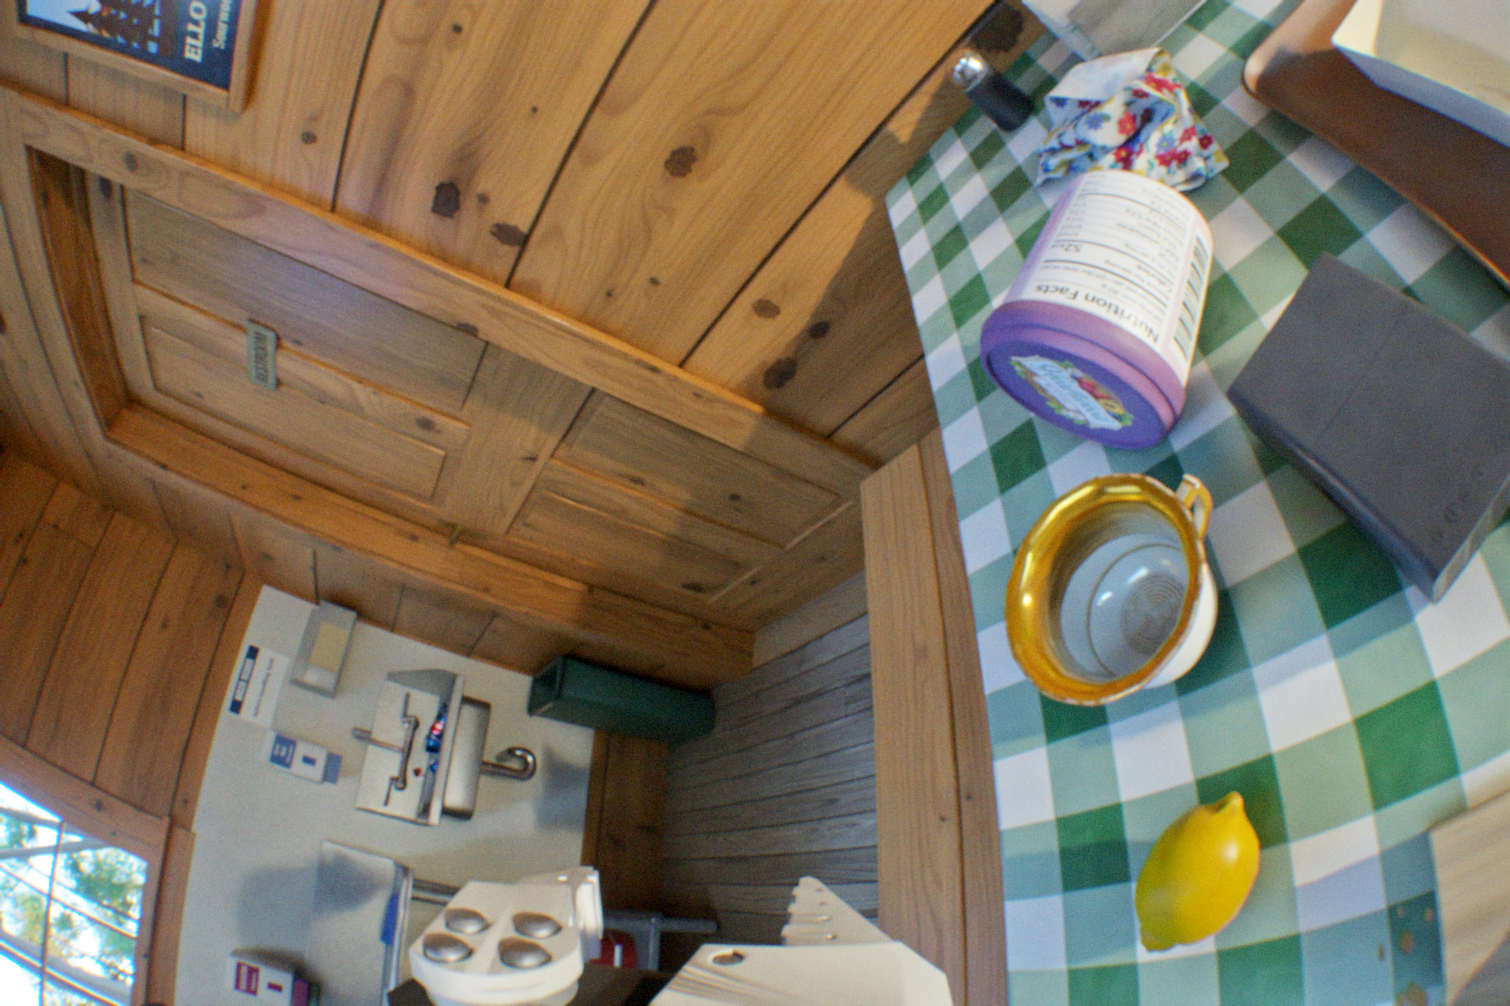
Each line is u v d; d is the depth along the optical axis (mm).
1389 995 96
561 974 57
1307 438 189
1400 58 180
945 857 616
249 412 1193
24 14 300
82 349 855
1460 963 73
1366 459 164
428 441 1281
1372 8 175
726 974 62
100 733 1078
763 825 1593
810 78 589
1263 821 182
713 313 852
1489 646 122
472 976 51
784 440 1034
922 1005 52
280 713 1493
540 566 1688
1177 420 262
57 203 603
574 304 839
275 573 1610
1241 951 160
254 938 1087
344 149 623
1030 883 264
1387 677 159
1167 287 248
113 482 1250
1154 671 196
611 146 654
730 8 529
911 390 959
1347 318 181
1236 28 299
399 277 768
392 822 1540
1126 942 206
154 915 910
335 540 1393
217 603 1520
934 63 565
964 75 468
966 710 685
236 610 1554
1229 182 294
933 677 750
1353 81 213
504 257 773
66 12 337
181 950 919
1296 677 196
